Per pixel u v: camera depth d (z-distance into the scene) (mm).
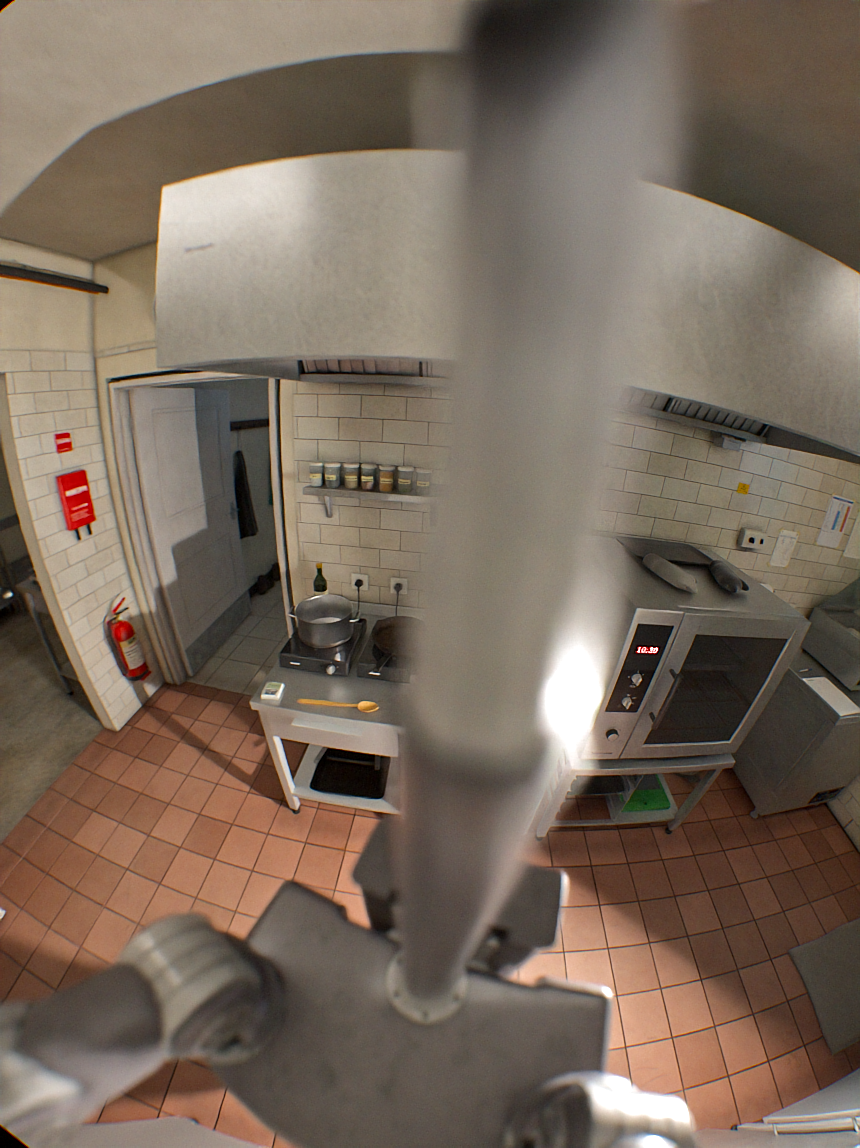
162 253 541
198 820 1444
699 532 1637
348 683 1401
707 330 578
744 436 1342
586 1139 96
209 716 2073
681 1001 849
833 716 1242
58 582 1385
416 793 87
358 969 288
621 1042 750
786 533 1601
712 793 1803
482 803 78
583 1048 215
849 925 911
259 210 518
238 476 2982
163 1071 494
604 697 1168
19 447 1079
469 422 53
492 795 75
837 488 1475
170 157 642
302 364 1347
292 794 1528
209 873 1226
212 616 2620
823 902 1066
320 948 303
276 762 1425
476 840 85
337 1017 238
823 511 1536
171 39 268
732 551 1665
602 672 1214
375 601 1871
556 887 307
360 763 1741
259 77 436
